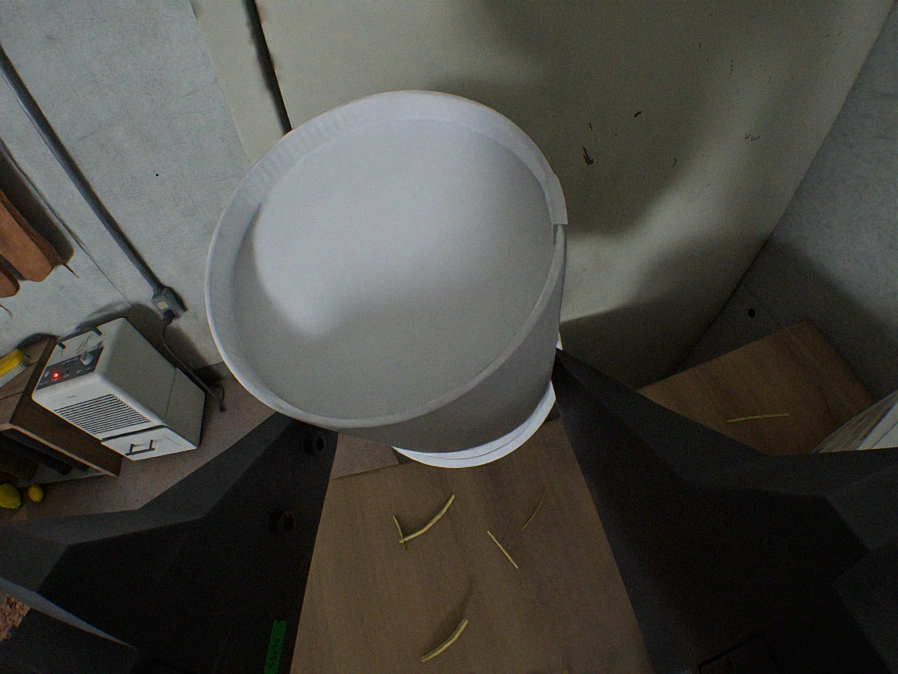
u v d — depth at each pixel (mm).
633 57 107
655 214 179
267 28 76
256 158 108
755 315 265
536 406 94
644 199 168
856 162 142
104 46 414
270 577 57
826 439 139
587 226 175
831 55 108
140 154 605
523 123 123
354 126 52
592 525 140
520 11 89
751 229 213
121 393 759
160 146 613
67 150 517
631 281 223
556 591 124
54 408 702
